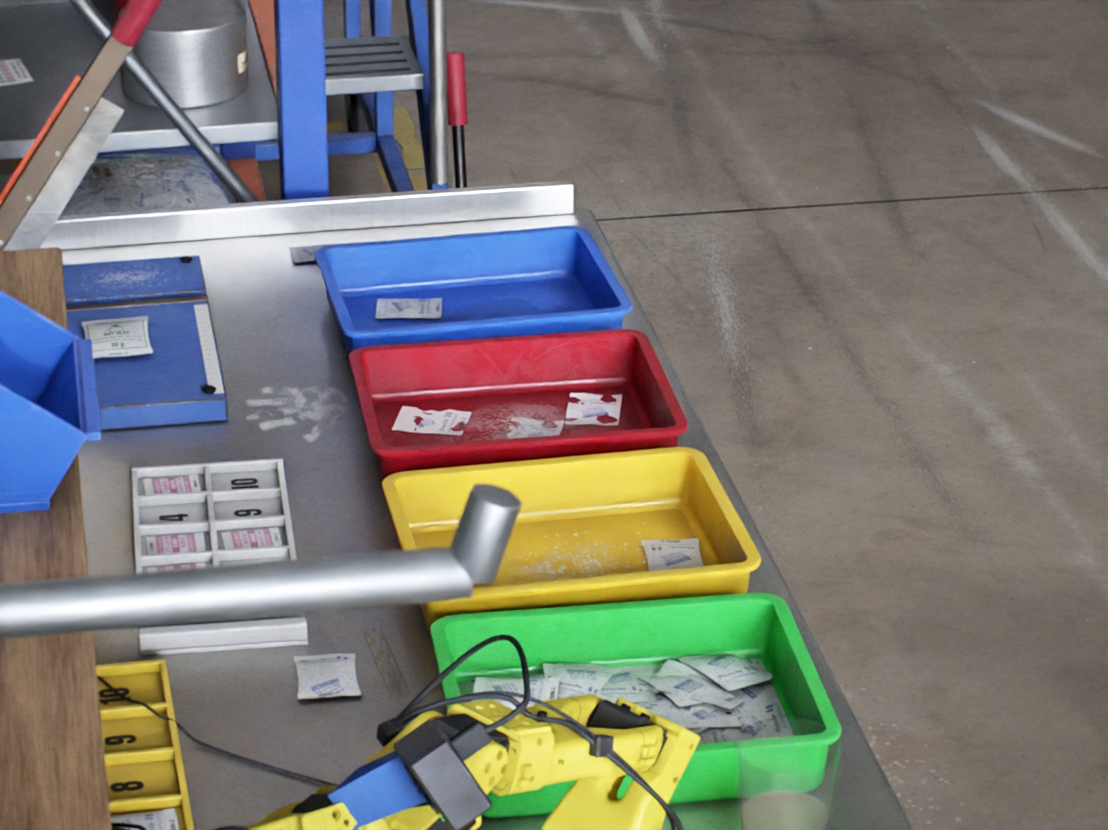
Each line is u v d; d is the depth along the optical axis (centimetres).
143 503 233.2
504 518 61.3
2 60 308.9
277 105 289.8
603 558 225.9
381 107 492.8
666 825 193.5
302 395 252.8
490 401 251.0
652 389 245.9
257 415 249.2
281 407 250.7
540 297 270.9
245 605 61.0
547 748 150.2
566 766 152.0
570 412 248.9
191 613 60.9
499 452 234.5
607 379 254.0
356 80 428.3
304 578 61.2
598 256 268.0
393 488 226.4
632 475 232.2
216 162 288.5
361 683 209.8
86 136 257.6
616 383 254.0
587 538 228.8
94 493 236.1
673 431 235.6
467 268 273.2
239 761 200.3
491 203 288.3
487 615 208.8
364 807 142.1
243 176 381.7
